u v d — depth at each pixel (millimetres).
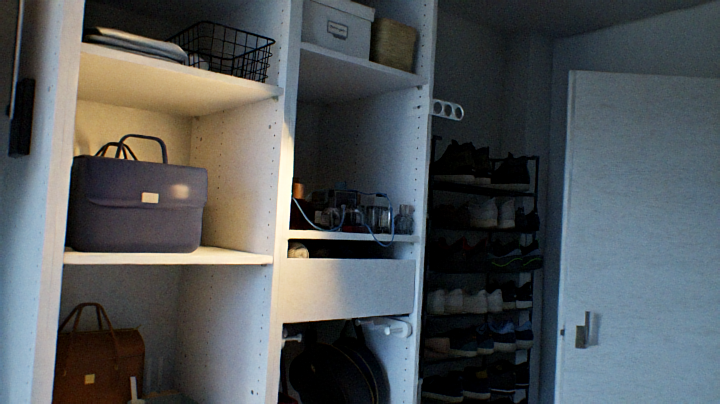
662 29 2535
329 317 1525
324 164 2142
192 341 1730
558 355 2070
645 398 2024
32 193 1205
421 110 1762
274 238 1410
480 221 2337
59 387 1458
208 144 1748
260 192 1480
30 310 1131
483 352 2363
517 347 2515
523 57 2850
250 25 1593
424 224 1736
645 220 2053
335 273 1538
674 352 2032
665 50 2519
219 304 1611
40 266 1090
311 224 1515
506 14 2663
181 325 1802
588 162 2063
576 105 2073
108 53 1164
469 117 2763
